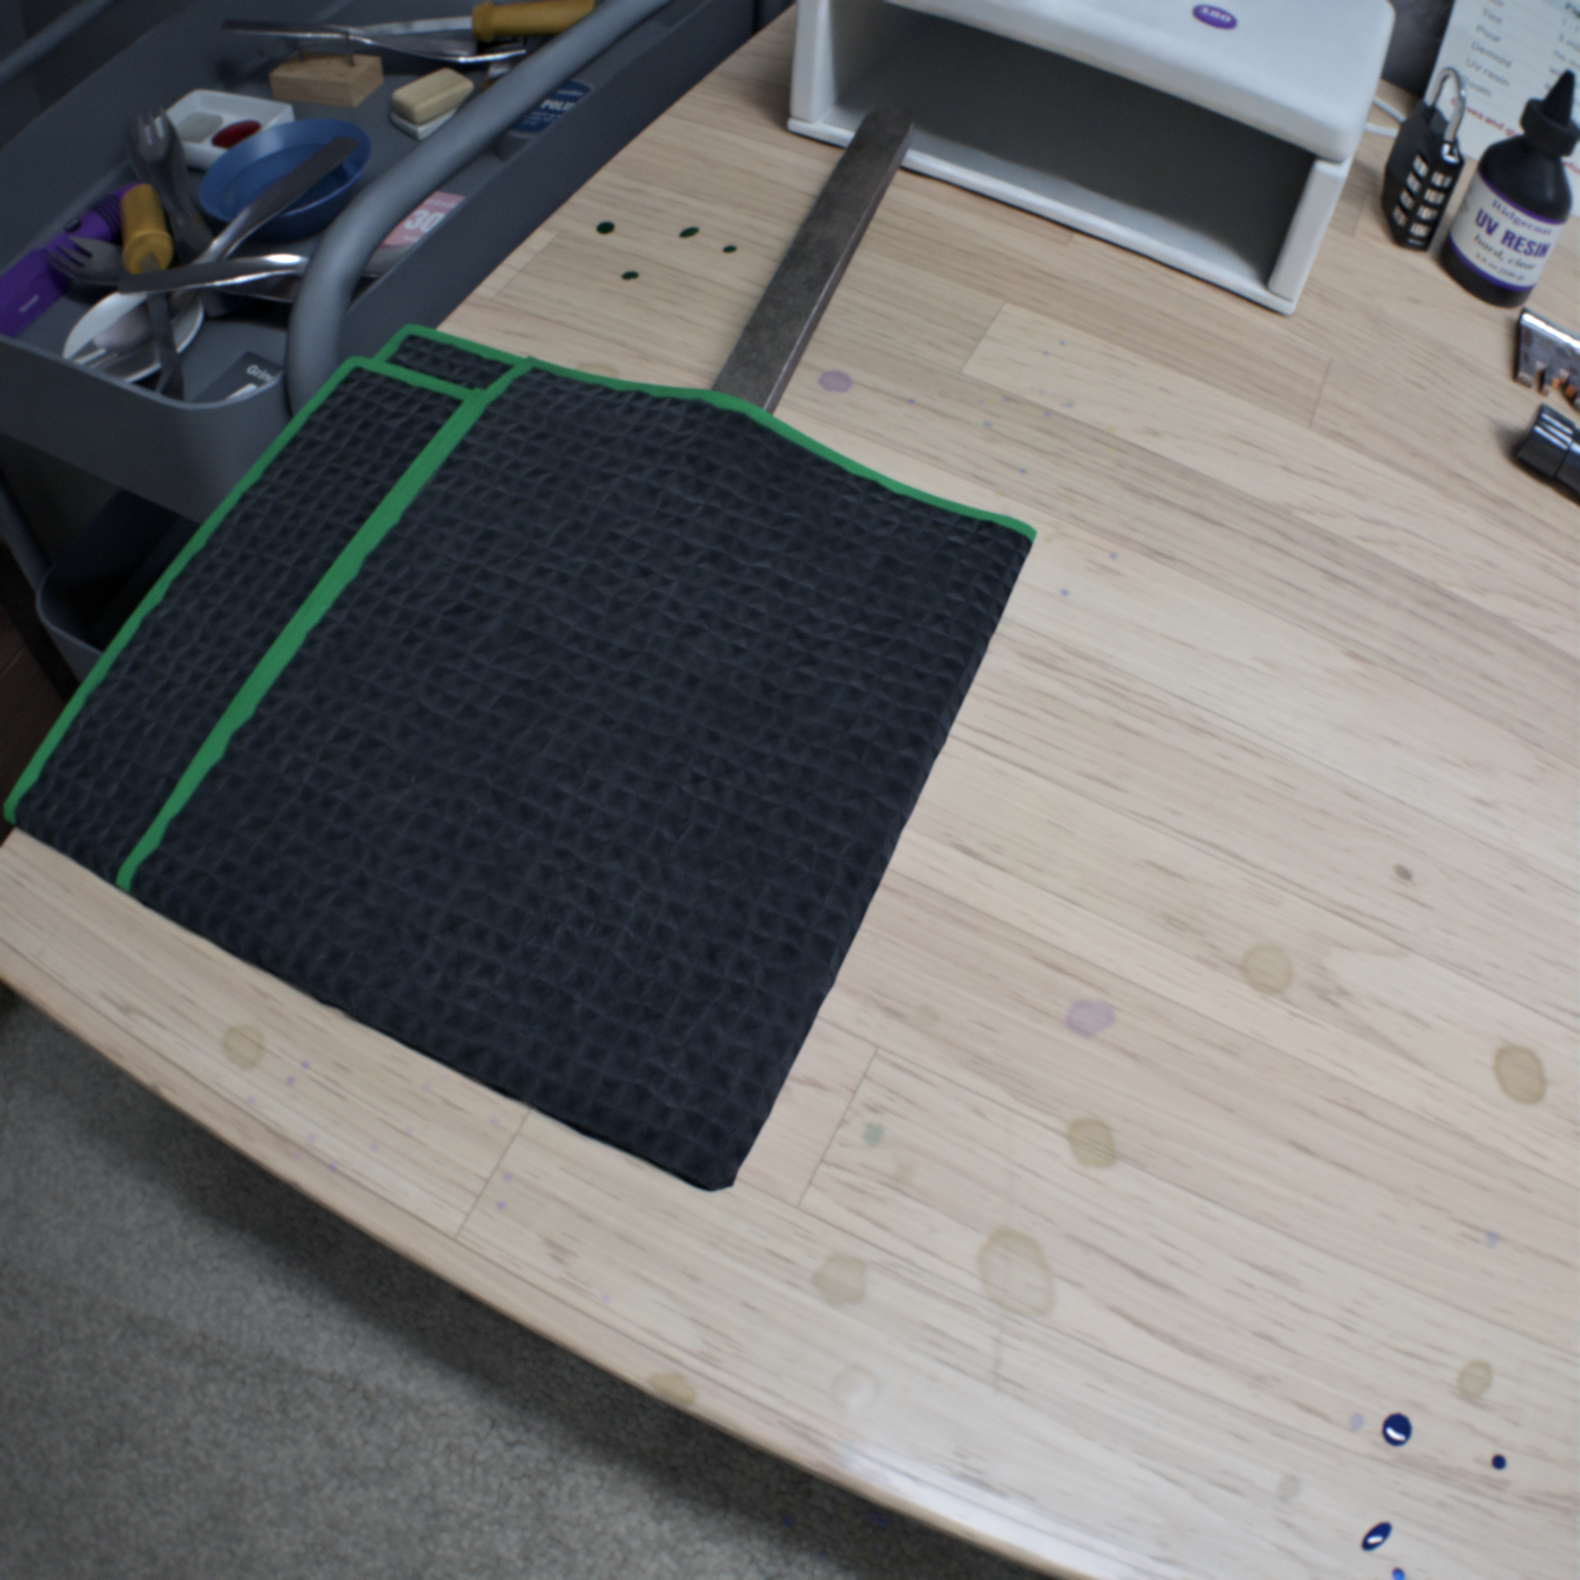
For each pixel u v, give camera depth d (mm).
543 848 313
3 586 1270
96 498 1014
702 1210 286
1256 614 373
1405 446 413
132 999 298
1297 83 367
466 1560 881
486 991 296
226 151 577
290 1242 987
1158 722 353
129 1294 951
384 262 560
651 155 460
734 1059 292
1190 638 367
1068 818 337
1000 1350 274
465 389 390
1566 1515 253
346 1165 284
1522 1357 275
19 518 690
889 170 437
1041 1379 272
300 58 639
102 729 327
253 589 351
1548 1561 247
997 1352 274
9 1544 821
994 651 360
